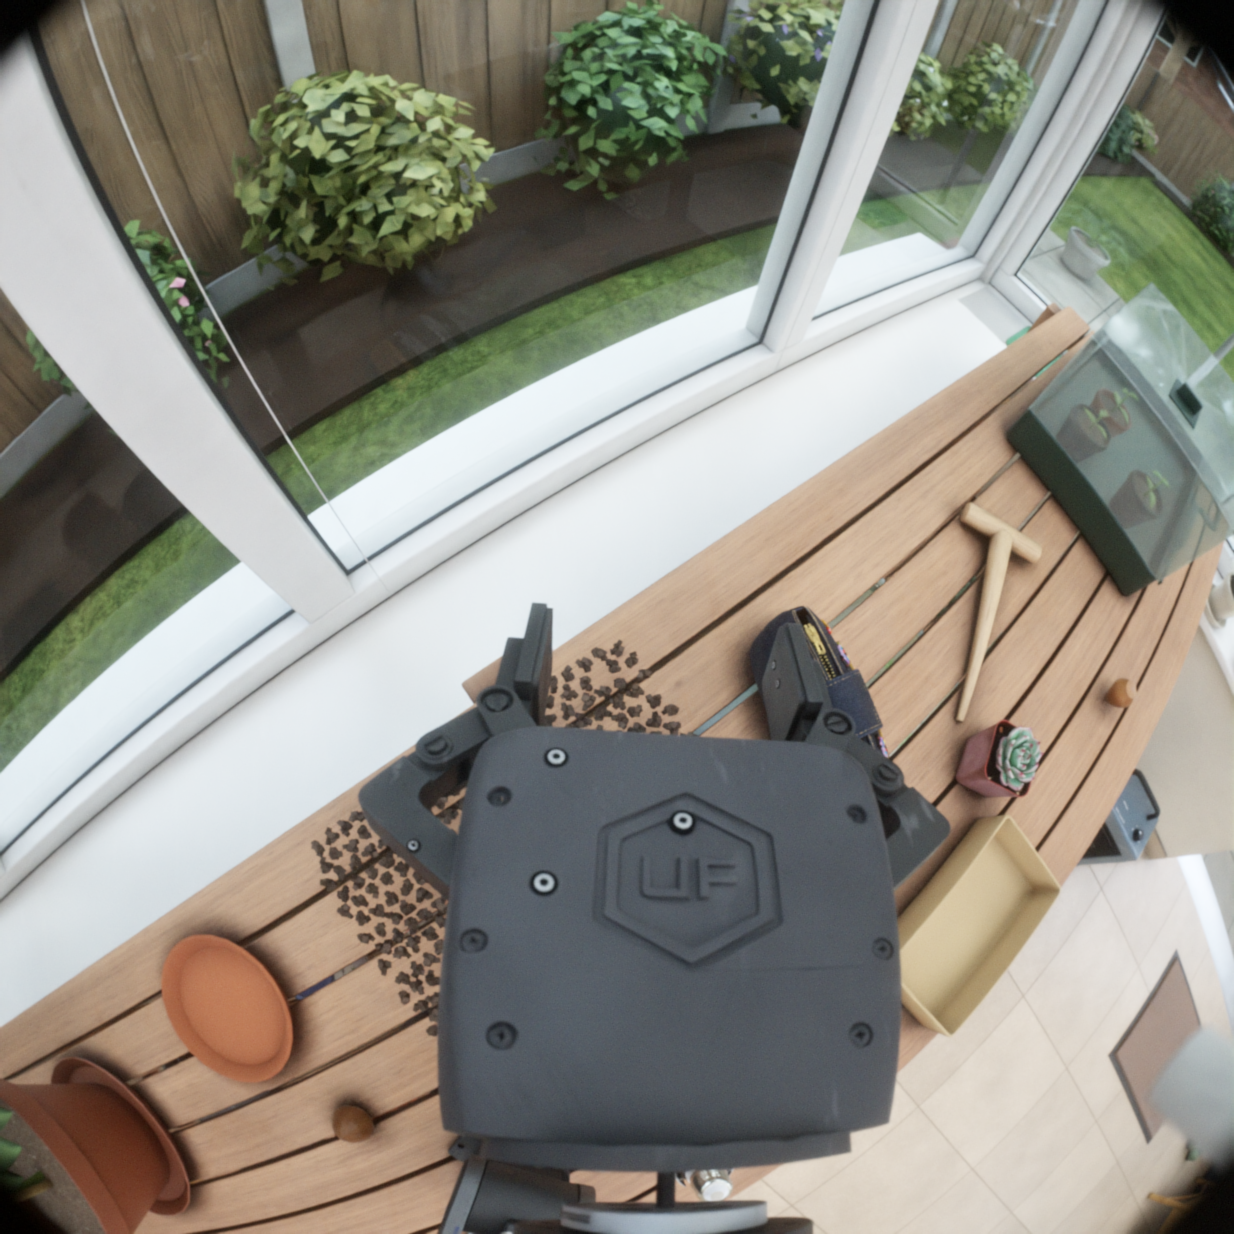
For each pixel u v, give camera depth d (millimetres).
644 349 895
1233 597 746
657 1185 83
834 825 128
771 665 213
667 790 133
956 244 1152
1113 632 537
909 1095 1018
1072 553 566
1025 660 517
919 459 586
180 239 1307
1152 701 512
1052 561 560
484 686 499
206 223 1326
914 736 490
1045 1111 960
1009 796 432
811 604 521
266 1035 362
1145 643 537
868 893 115
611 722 478
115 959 366
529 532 771
